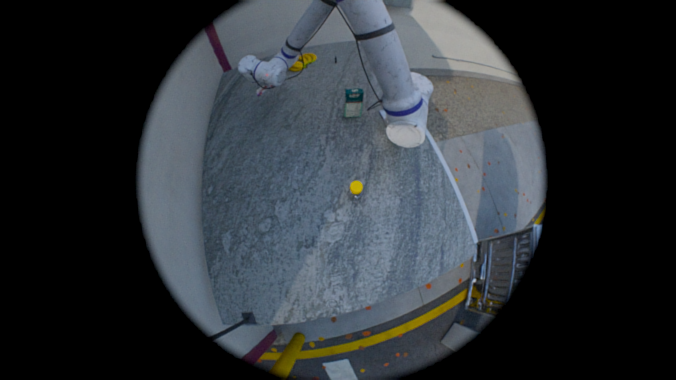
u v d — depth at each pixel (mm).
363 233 732
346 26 1560
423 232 730
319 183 816
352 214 763
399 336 1196
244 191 798
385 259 689
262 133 928
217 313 626
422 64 2312
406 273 663
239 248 694
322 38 1647
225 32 1128
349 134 921
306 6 1212
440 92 2382
